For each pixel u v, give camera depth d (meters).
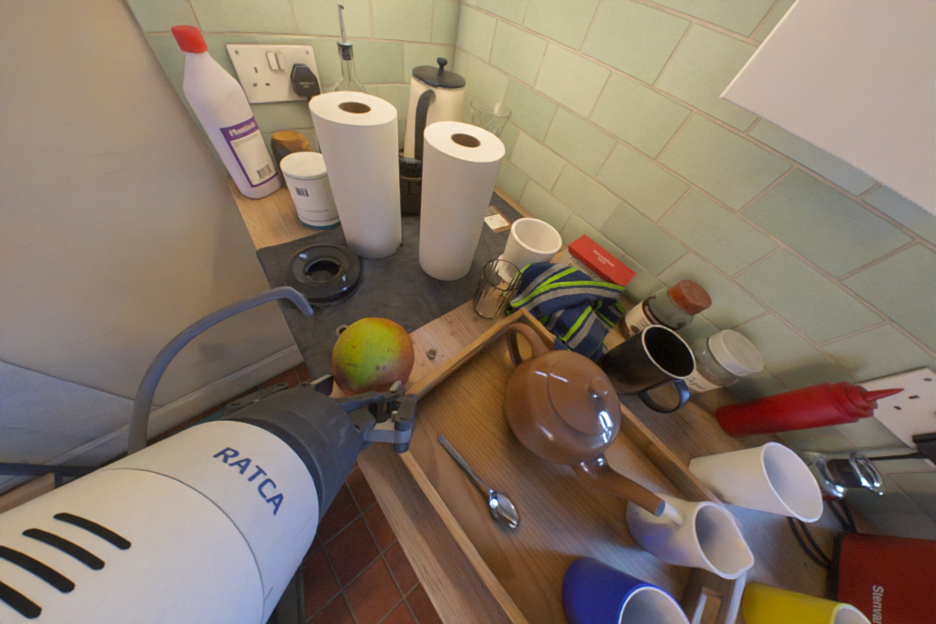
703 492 0.311
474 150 0.305
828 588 0.306
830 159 0.271
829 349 0.337
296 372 1.168
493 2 0.487
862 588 0.276
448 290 0.468
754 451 0.297
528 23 0.457
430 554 0.263
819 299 0.326
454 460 0.310
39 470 0.634
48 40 0.278
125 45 0.325
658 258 0.468
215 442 0.085
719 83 0.314
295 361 1.155
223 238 0.606
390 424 0.182
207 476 0.072
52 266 0.434
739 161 0.332
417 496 0.289
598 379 0.245
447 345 0.406
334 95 0.321
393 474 0.297
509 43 0.502
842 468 0.293
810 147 0.279
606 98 0.419
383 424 0.181
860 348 0.312
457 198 0.330
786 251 0.333
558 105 0.486
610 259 0.492
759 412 0.367
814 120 0.149
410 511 0.280
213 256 0.621
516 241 0.435
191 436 0.086
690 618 0.249
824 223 0.295
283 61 0.435
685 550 0.234
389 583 0.840
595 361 0.408
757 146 0.313
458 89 0.491
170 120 0.410
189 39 0.313
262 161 0.469
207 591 0.055
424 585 0.248
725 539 0.243
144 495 0.059
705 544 0.258
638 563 0.284
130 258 0.511
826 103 0.142
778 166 0.306
